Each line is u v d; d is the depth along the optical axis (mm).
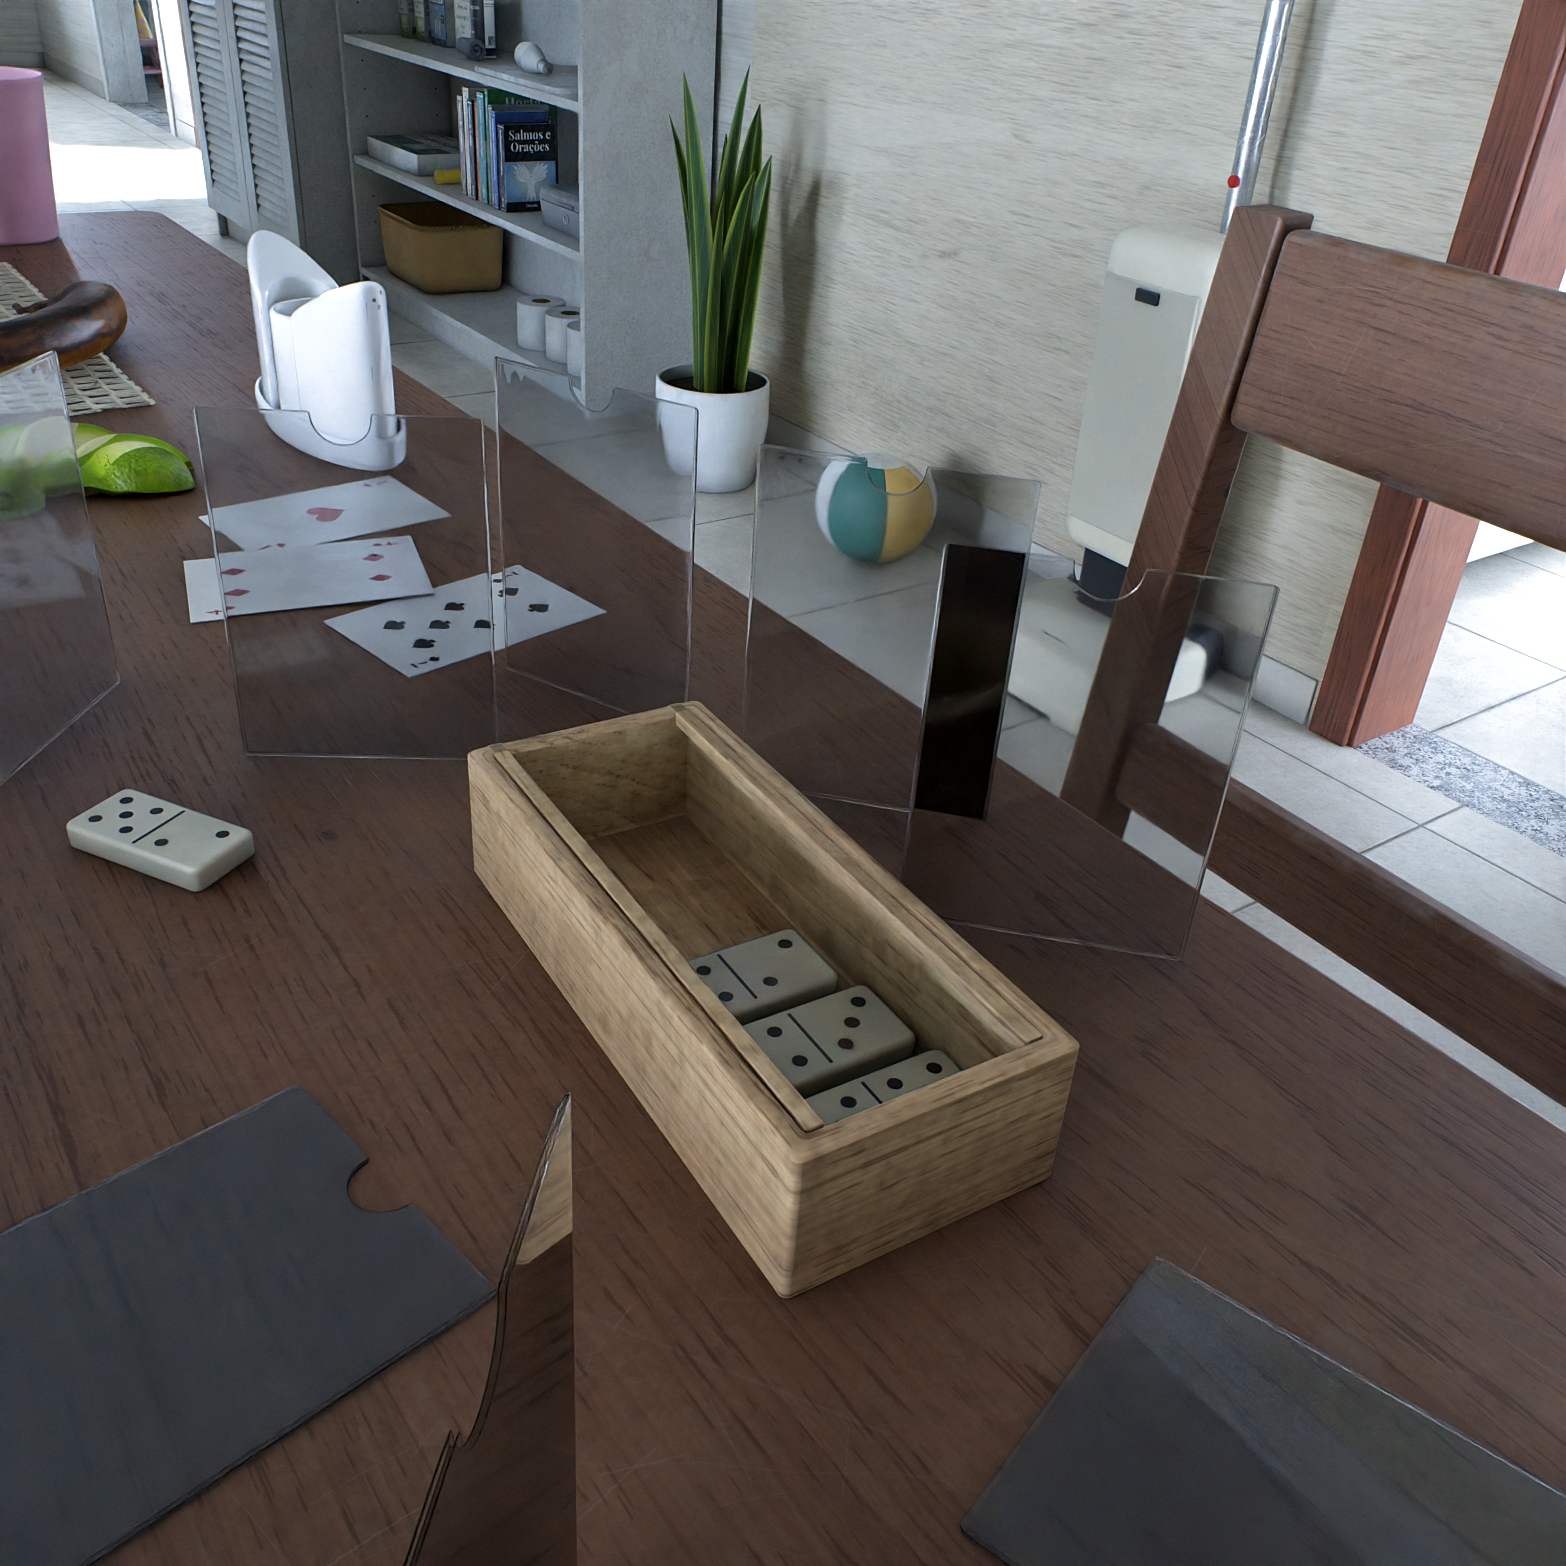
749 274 2716
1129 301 1963
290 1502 251
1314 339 613
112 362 794
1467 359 561
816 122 2723
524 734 481
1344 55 1860
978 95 2379
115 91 6643
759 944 371
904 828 447
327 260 3952
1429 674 2349
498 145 3192
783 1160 277
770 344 3021
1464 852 1892
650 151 2901
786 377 3005
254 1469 256
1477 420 561
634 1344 282
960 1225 313
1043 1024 310
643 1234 305
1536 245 1786
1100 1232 314
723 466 2807
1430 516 1940
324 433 673
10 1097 327
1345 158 1894
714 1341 284
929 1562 249
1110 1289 301
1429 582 2023
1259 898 678
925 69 2461
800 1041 341
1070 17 2190
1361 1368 289
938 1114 290
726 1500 256
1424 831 1931
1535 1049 578
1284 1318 298
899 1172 292
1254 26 1951
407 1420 265
